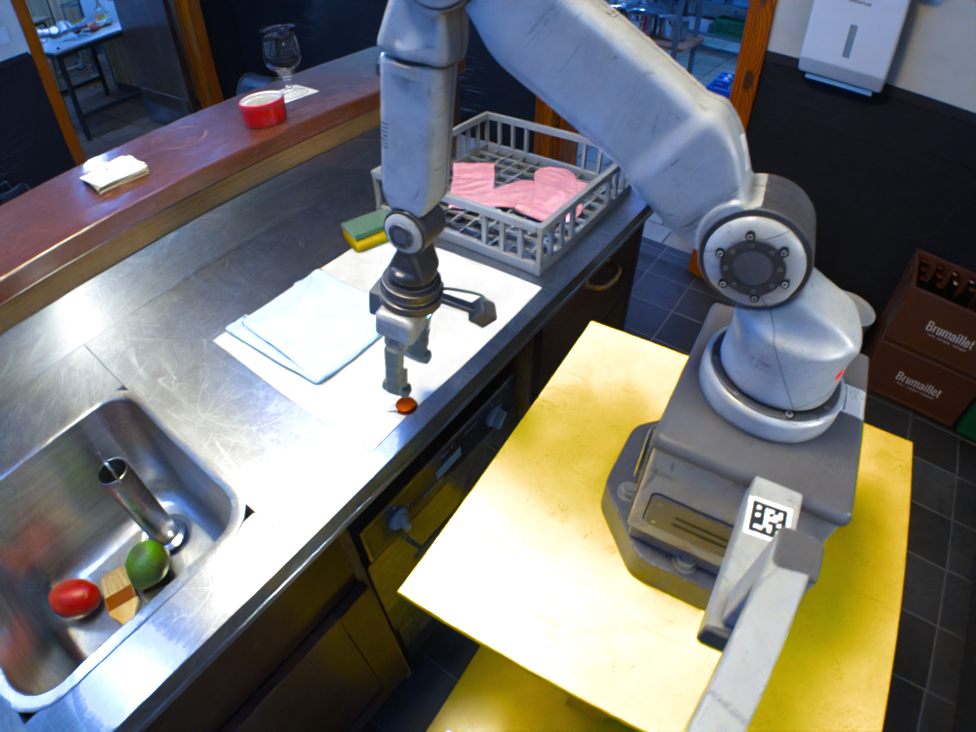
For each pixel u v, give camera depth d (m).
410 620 1.183
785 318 0.379
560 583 0.557
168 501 0.914
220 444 0.716
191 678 0.525
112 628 0.745
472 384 0.808
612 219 1.115
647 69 0.326
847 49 1.504
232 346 0.855
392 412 0.751
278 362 0.818
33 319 0.773
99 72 4.791
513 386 1.107
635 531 0.534
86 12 4.369
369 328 0.862
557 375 0.772
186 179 0.873
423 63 0.398
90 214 0.793
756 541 0.360
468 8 0.351
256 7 3.179
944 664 1.211
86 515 0.805
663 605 0.535
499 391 1.059
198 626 0.538
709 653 0.497
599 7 0.330
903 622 1.313
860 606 0.516
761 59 1.779
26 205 0.838
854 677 0.464
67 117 2.761
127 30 3.627
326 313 0.895
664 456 0.438
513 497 0.634
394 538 0.947
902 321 1.714
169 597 0.559
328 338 0.855
